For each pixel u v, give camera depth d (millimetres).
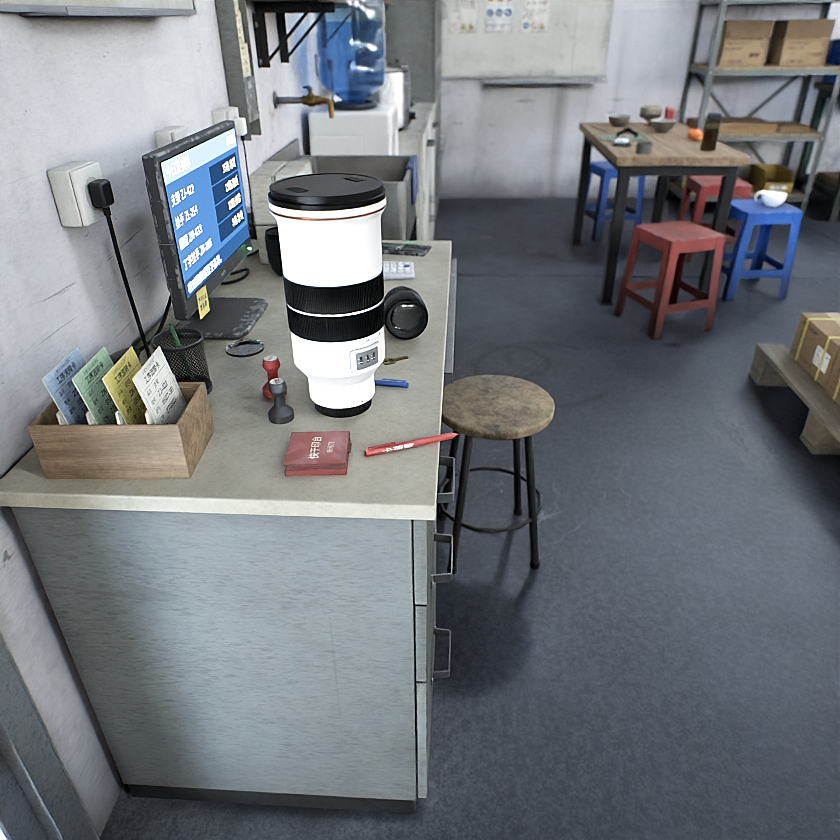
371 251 923
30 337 999
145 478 918
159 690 1116
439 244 1855
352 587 965
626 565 1831
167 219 1088
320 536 919
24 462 956
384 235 2222
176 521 922
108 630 1047
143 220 1346
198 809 1276
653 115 3875
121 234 1260
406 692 1078
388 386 1142
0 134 924
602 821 1250
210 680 1094
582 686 1502
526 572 1812
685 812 1262
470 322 3303
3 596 952
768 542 1905
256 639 1036
